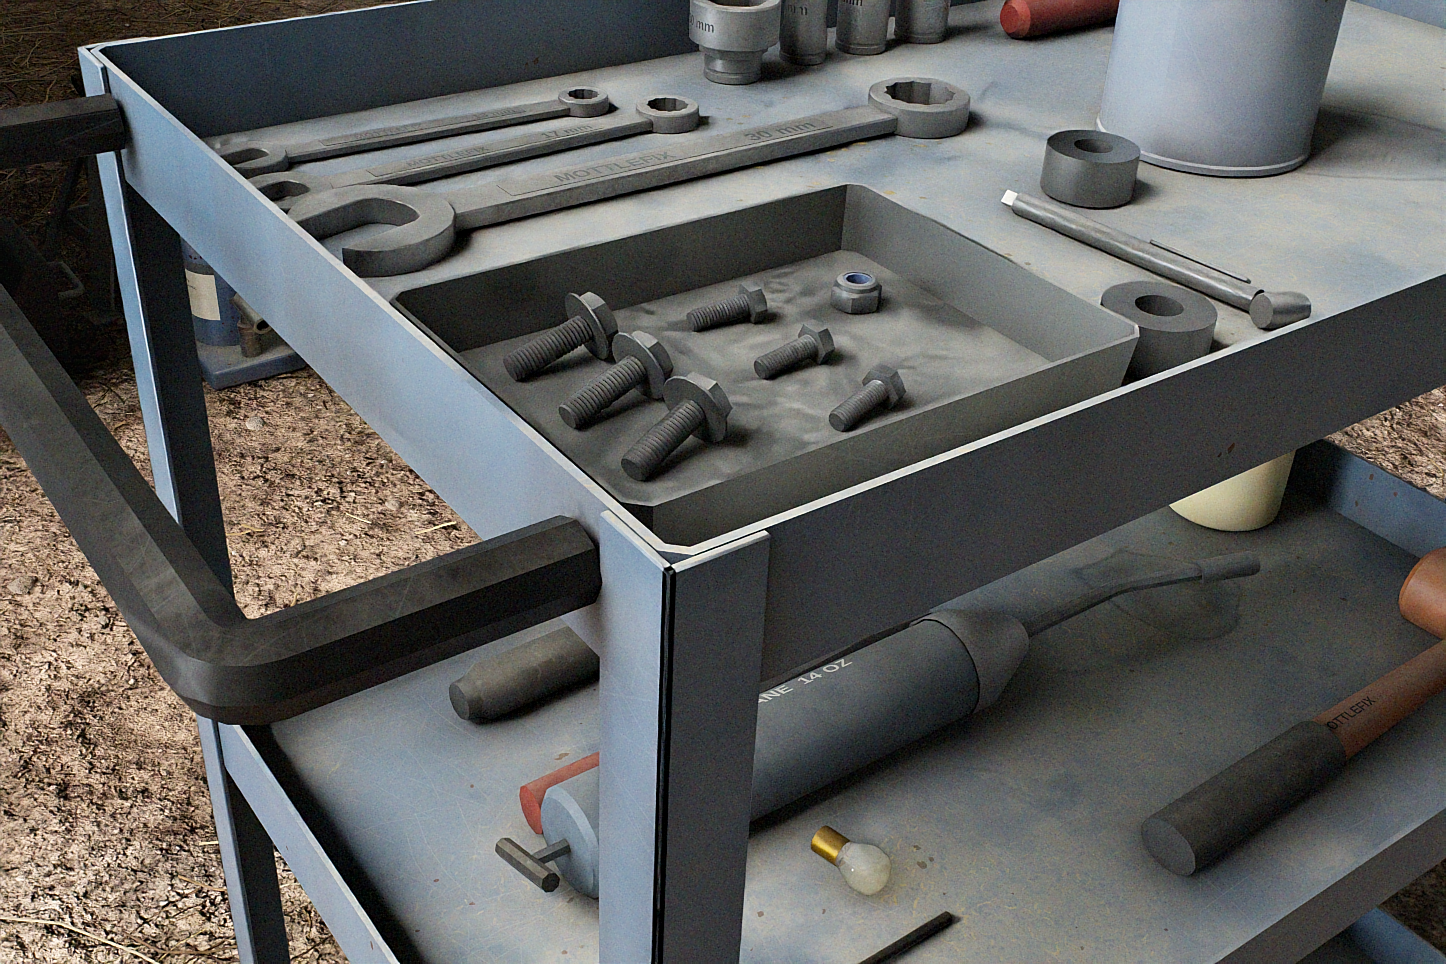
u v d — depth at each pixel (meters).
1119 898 0.786
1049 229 0.654
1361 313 0.500
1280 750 0.837
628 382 0.499
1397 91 0.831
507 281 0.533
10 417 0.434
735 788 0.415
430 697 0.891
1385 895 0.794
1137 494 0.471
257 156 0.678
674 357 0.537
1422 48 0.899
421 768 0.842
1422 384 0.550
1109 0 0.895
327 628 0.354
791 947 0.751
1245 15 0.674
